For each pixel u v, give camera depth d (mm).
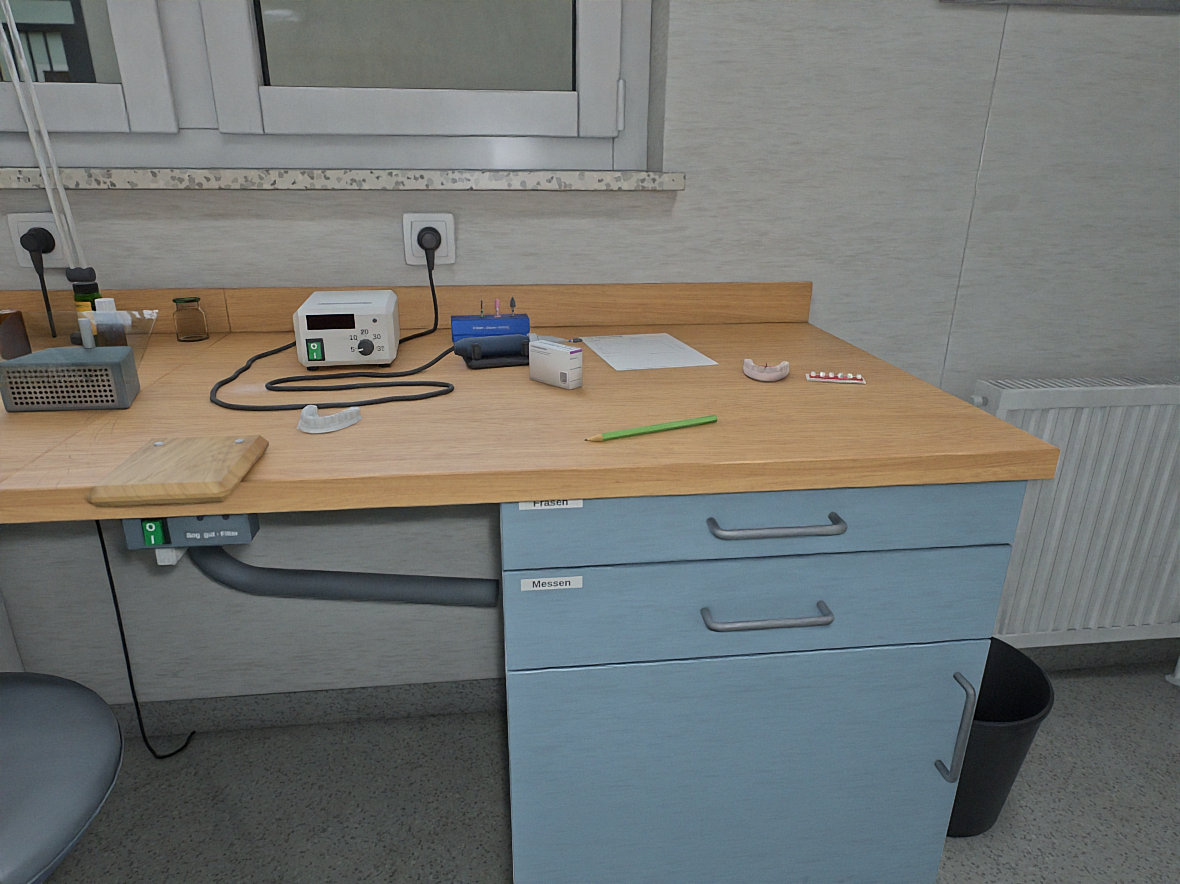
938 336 1384
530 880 901
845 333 1361
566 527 743
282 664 1465
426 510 1388
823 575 797
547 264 1258
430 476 674
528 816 866
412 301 1238
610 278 1278
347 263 1221
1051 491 1412
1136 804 1339
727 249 1284
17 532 1313
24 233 1139
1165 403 1372
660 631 798
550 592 766
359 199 1190
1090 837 1273
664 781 871
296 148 1271
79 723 718
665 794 878
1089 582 1499
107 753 699
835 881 962
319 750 1450
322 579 1217
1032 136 1277
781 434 776
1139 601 1535
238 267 1204
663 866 918
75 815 637
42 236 1127
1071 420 1363
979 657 861
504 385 940
